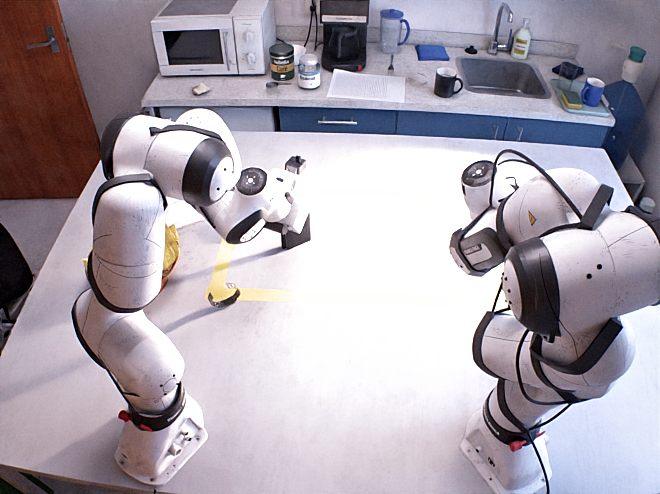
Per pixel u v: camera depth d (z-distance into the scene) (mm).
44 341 1229
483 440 1000
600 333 531
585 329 543
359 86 1980
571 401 794
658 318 1285
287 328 1274
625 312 523
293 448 1062
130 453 977
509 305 561
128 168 720
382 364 1205
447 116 1954
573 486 988
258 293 1348
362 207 1578
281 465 1035
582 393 783
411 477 1018
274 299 1335
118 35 2280
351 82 2001
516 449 924
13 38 2115
